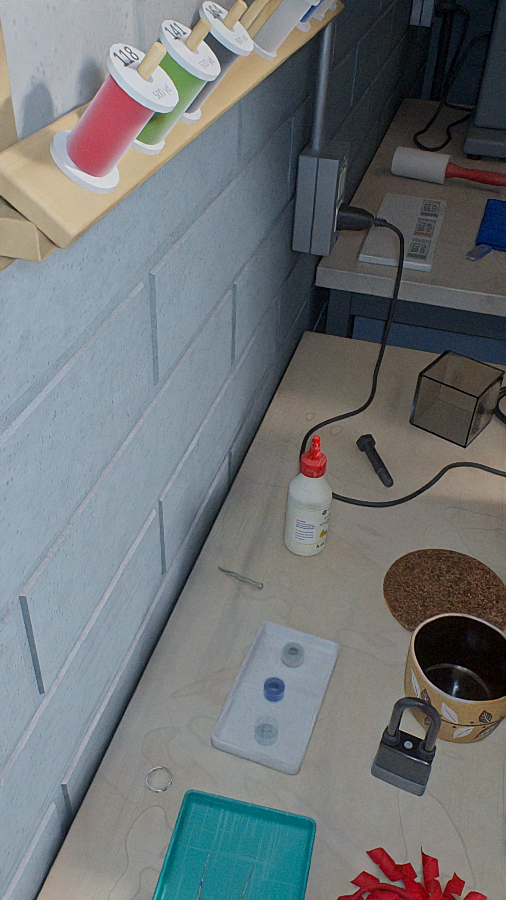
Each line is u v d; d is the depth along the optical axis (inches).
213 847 22.38
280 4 19.15
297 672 27.18
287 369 42.83
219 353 28.82
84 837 22.57
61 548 18.42
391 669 27.58
